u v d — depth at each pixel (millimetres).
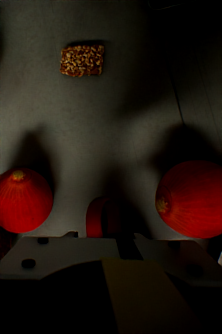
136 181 351
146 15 365
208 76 334
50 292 86
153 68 356
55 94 399
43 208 338
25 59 420
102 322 65
